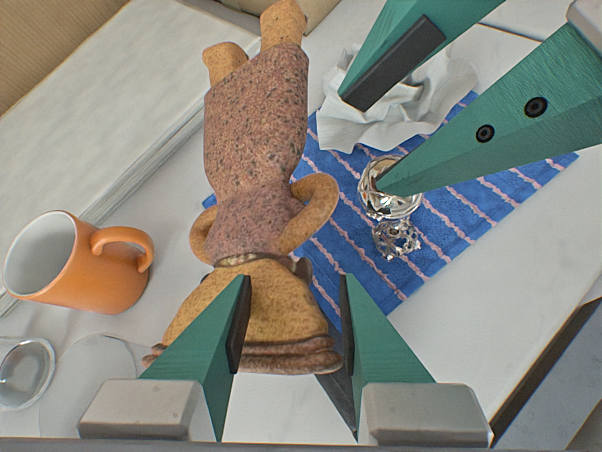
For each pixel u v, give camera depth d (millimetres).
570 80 61
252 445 54
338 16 446
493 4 96
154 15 528
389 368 79
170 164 427
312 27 445
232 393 293
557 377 616
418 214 304
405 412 65
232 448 53
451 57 368
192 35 476
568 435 581
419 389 69
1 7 549
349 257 307
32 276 318
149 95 449
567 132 70
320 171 353
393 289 285
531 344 246
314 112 387
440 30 99
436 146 82
